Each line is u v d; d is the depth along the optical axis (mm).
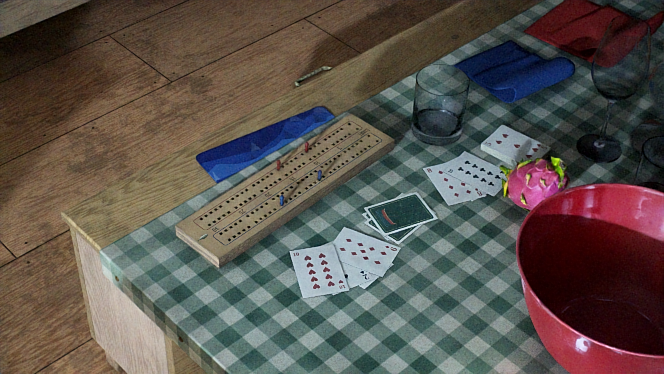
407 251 1409
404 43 2324
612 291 1347
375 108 1647
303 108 2131
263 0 3284
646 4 1917
